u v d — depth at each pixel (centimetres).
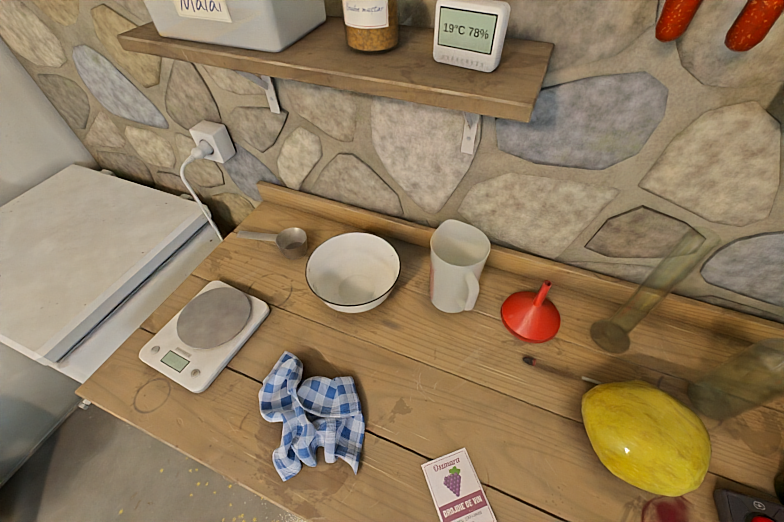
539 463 58.7
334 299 78.5
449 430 62.2
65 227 102.0
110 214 105.3
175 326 74.0
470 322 75.9
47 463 138.5
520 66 45.3
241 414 64.5
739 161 52.3
